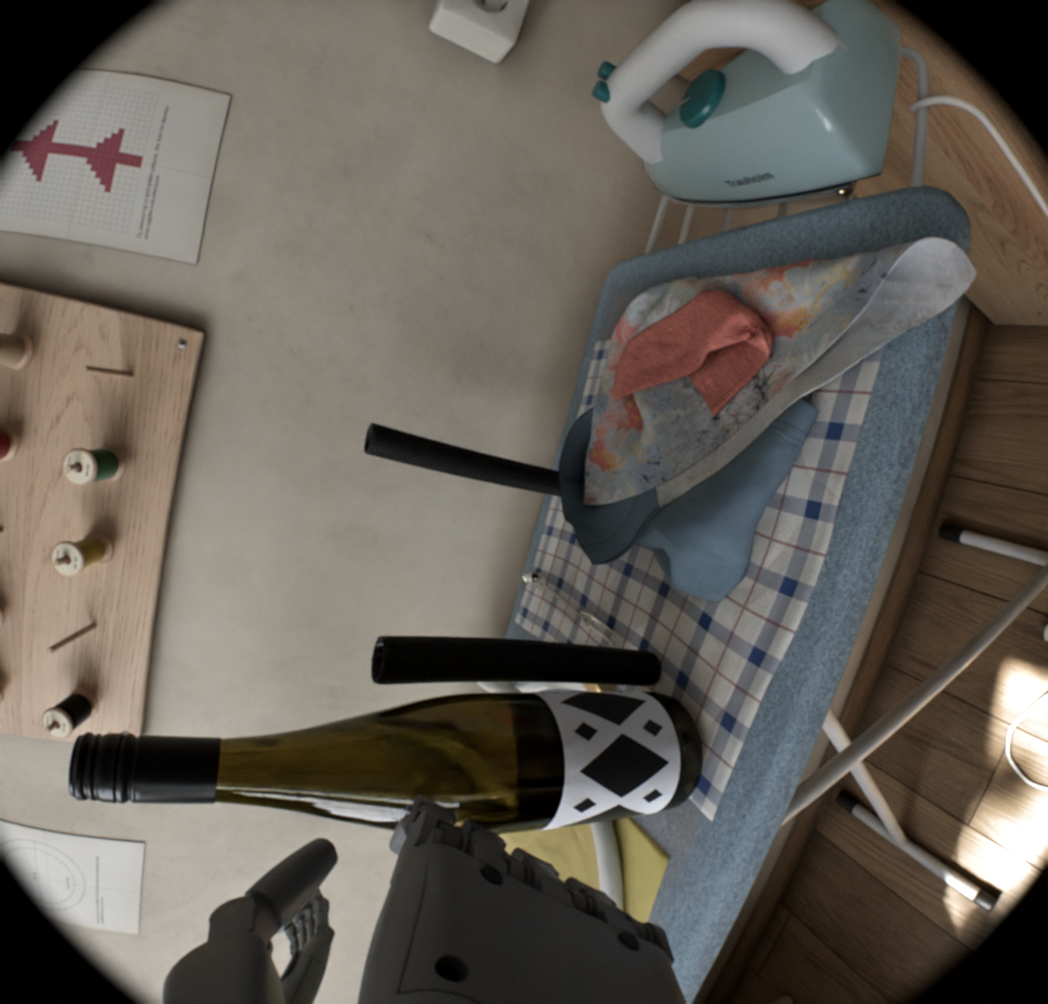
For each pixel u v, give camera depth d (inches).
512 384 22.75
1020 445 33.96
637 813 12.29
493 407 22.63
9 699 16.77
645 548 16.48
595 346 21.19
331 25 16.84
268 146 17.11
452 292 20.88
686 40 11.16
